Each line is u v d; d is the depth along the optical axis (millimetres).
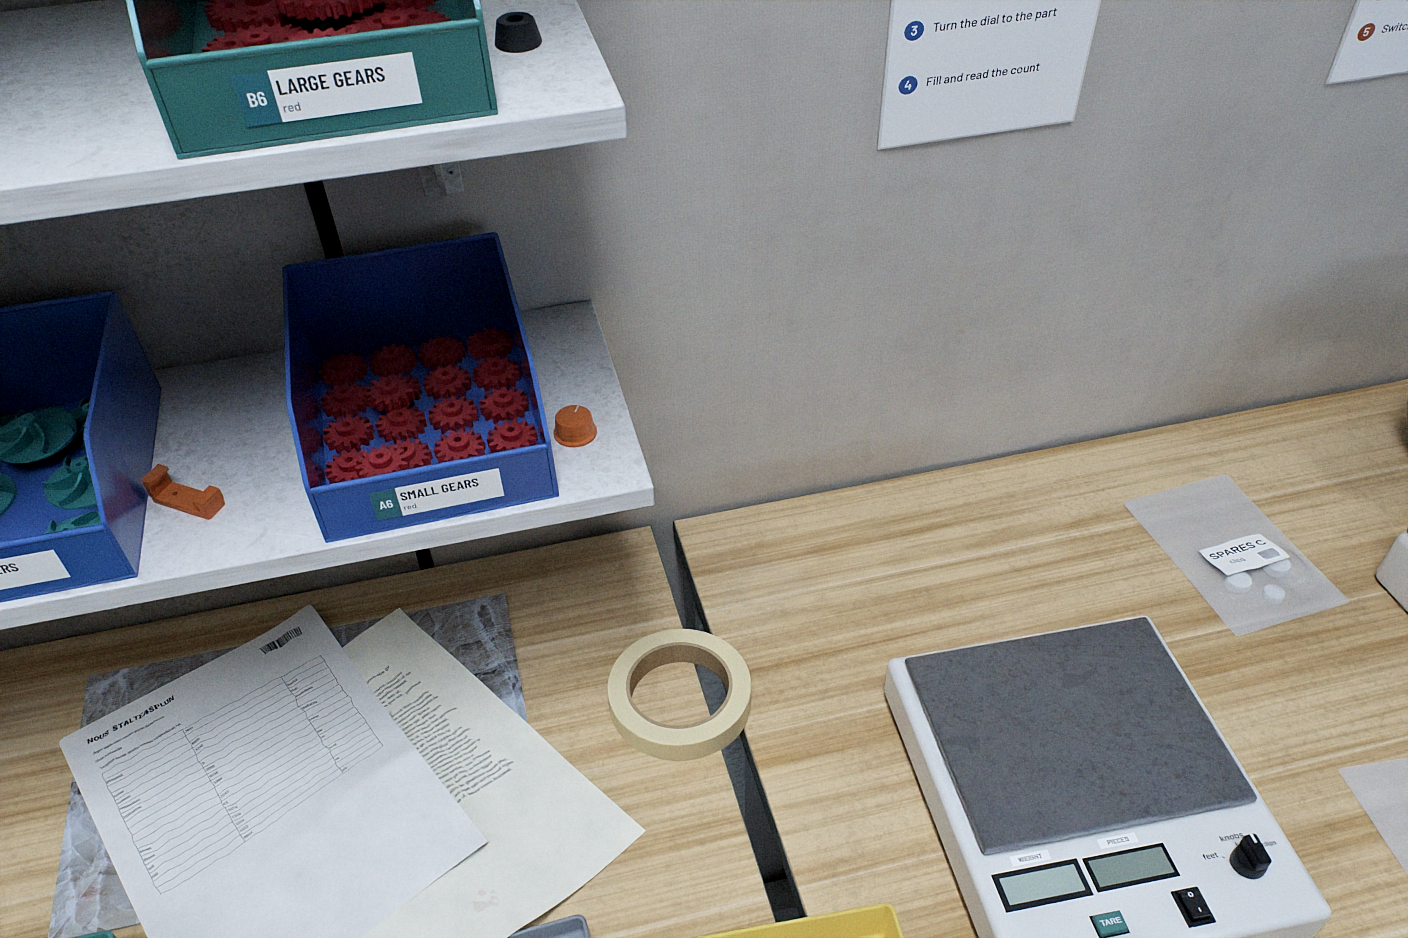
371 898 775
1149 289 998
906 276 922
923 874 798
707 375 944
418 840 796
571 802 843
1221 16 824
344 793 826
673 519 1056
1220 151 910
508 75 559
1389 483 1061
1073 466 1087
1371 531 1019
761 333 926
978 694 832
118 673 935
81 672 940
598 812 837
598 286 856
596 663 934
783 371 961
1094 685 835
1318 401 1145
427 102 517
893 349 974
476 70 512
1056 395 1065
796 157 820
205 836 827
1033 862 748
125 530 666
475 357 805
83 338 753
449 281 790
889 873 799
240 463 740
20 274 741
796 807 837
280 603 988
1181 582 982
